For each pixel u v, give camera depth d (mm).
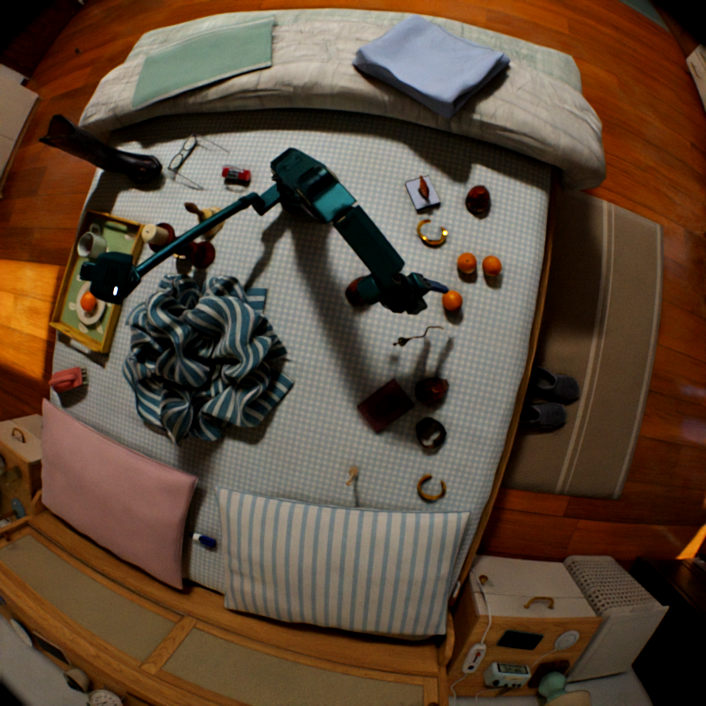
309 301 1038
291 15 925
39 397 1772
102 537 1030
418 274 777
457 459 1013
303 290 1038
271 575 956
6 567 800
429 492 1029
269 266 1044
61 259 1710
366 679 915
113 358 1115
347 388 1036
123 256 619
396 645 1093
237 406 992
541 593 1169
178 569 1061
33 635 661
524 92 827
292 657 959
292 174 682
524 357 1001
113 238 1085
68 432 1050
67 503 1036
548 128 809
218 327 946
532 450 1499
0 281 1790
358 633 1134
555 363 1472
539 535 1518
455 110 827
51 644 636
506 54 867
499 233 973
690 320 1382
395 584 925
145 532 1007
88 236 1035
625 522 1467
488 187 969
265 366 1004
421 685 905
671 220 1364
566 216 1431
